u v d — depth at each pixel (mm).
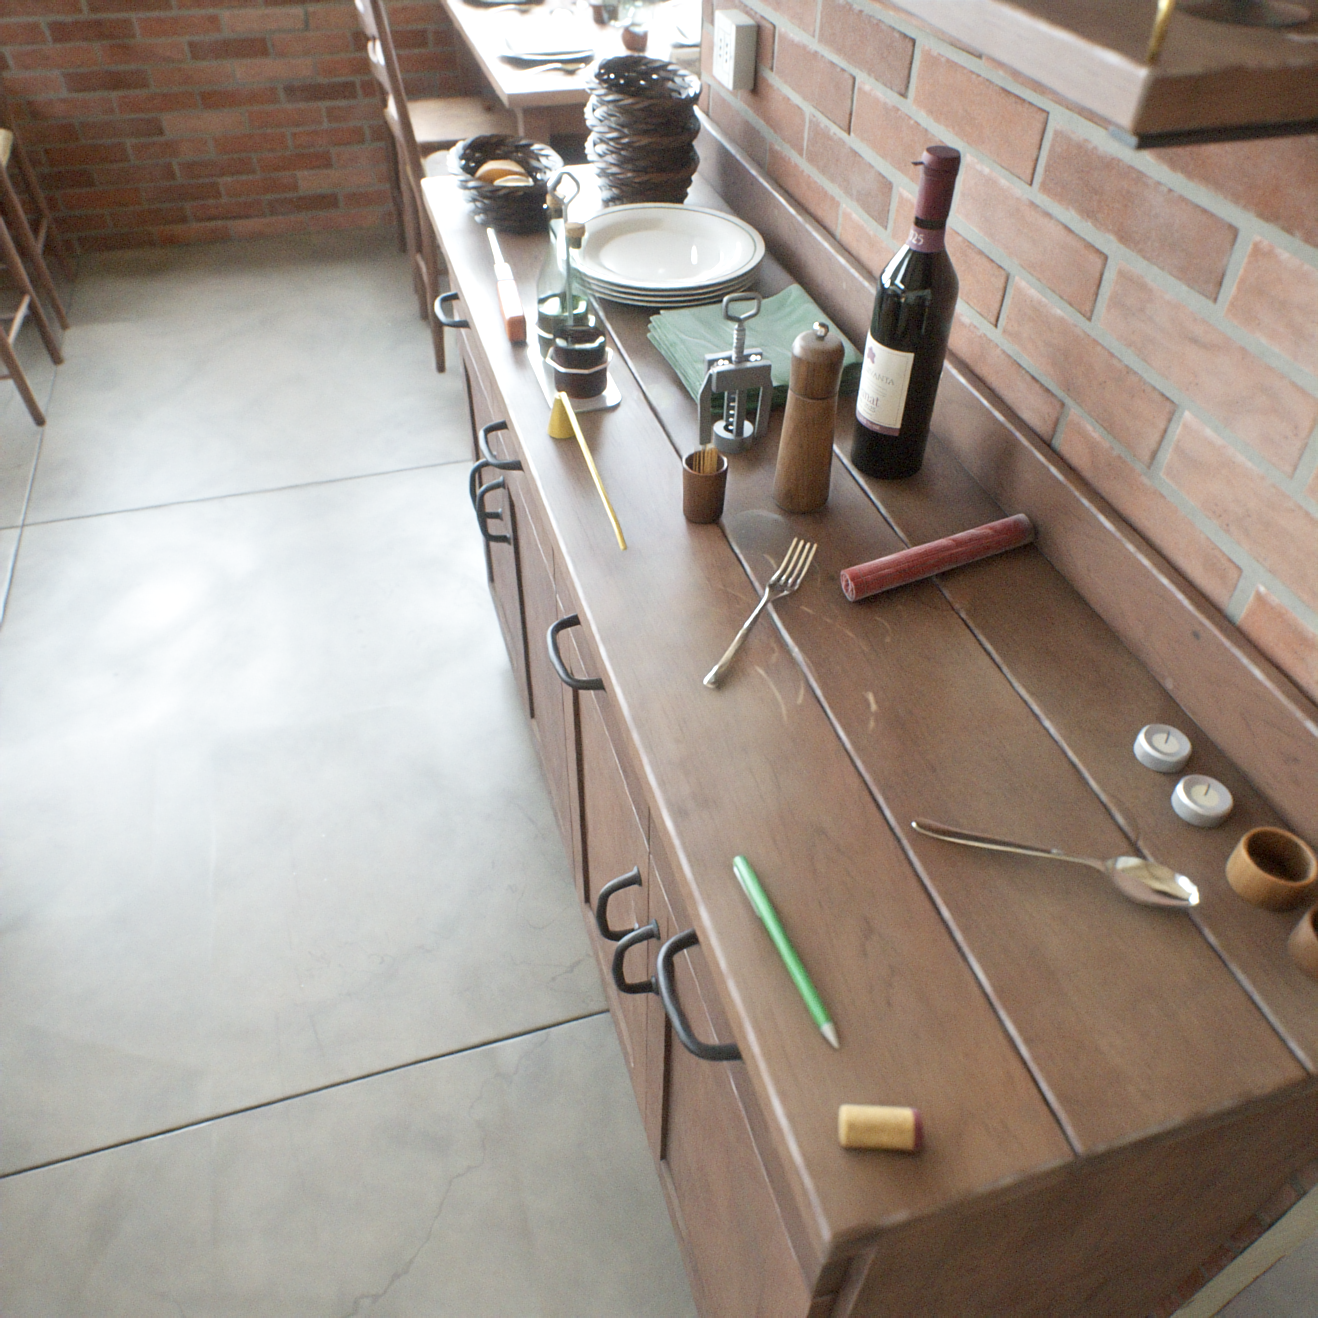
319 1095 1527
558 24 2936
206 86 3356
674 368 1213
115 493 2583
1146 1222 799
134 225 3552
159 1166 1451
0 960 1670
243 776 1951
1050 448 995
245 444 2753
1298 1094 650
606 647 887
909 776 792
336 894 1772
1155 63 507
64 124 3309
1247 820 769
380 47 2477
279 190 3614
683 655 882
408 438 2792
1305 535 734
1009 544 976
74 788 1922
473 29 2877
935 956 683
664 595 937
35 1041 1575
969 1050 637
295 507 2558
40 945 1691
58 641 2200
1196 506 827
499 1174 1454
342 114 3521
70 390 2929
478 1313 1332
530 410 1159
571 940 1719
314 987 1649
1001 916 705
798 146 1388
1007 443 1011
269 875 1796
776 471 1024
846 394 1194
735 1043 754
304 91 3444
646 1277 1366
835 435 1136
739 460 1096
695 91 1463
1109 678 873
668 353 1228
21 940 1696
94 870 1795
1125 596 888
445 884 1792
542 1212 1420
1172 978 675
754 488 1060
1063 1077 626
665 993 782
